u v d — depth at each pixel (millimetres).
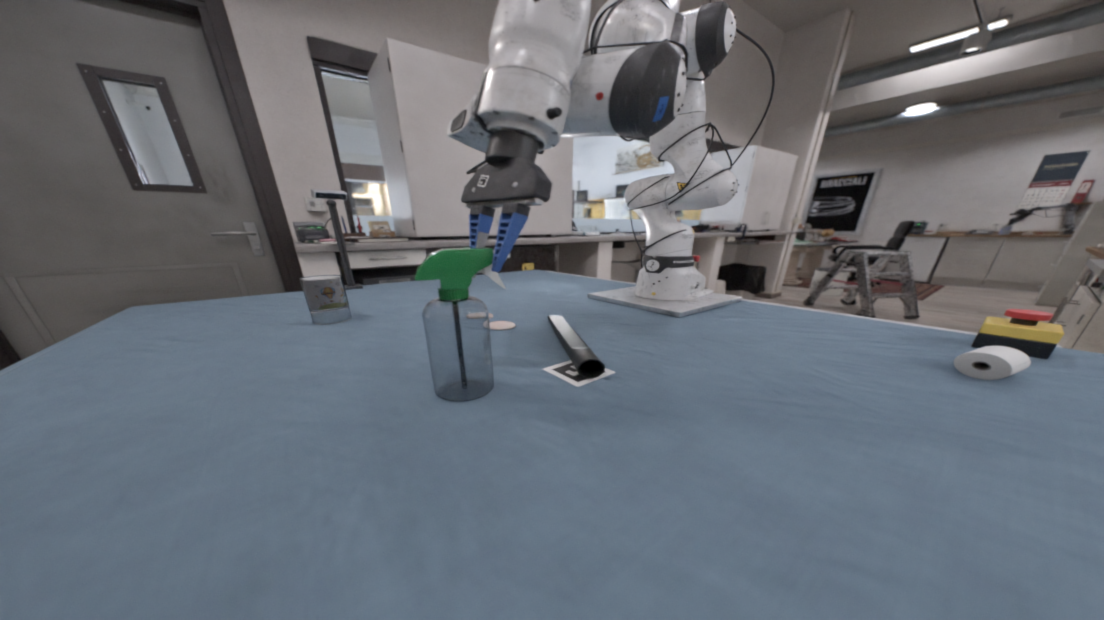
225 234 1469
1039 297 3446
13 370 472
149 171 3685
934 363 465
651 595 175
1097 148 3854
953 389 390
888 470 262
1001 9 2935
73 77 1171
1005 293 4089
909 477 255
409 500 238
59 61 1147
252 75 1353
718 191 698
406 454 287
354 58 1499
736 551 198
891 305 3530
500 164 326
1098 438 299
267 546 204
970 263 4449
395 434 315
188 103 1336
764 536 207
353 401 377
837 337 578
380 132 1586
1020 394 377
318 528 216
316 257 1269
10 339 1268
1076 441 295
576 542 204
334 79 3739
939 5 2887
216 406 369
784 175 3348
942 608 167
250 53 1331
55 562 195
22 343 1287
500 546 202
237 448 297
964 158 4606
